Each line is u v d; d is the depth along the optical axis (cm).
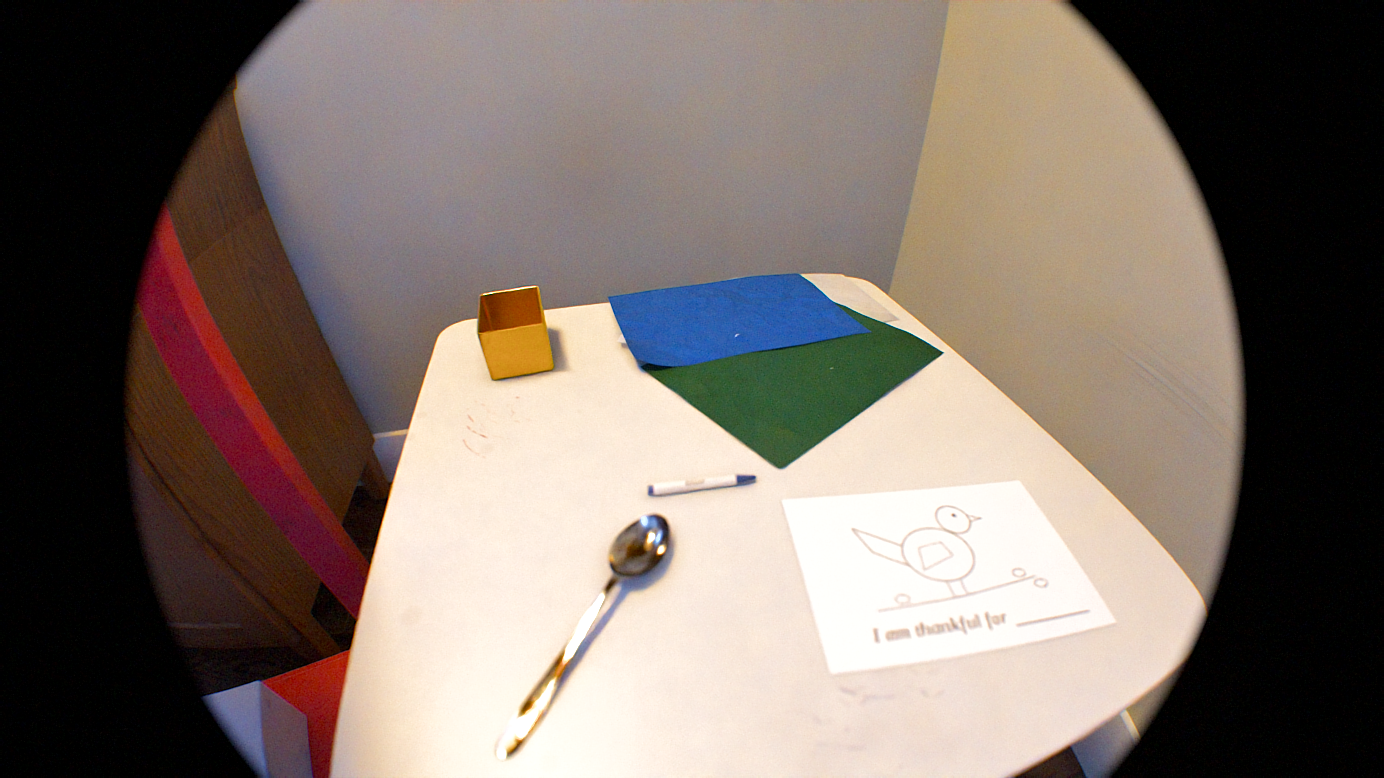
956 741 25.1
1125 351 54.1
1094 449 60.3
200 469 51.2
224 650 74.6
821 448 44.2
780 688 28.1
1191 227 42.3
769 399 49.7
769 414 47.8
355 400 95.6
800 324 60.8
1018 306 70.6
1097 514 37.3
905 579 33.5
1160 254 47.3
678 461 43.0
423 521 37.9
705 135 78.4
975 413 47.8
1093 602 31.1
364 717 26.2
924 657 29.1
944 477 41.1
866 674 28.5
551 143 74.7
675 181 82.2
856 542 36.0
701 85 73.5
